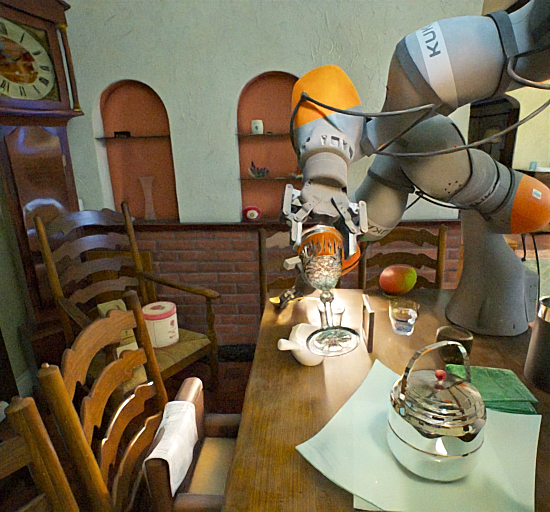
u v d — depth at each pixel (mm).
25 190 1679
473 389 605
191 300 2233
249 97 2016
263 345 1039
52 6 1597
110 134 2091
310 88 639
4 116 1574
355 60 1843
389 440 637
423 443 567
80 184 2063
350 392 836
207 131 1962
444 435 550
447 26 540
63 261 1862
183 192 2062
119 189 2184
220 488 840
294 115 648
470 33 527
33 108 1601
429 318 1187
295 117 652
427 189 768
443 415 555
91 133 1979
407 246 2097
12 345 1954
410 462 591
